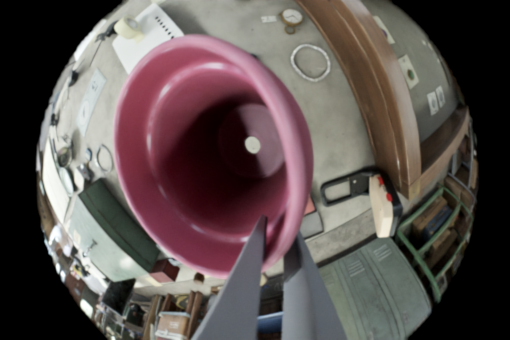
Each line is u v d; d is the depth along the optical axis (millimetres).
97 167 270
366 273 1092
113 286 340
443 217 898
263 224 84
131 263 269
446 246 761
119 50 154
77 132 228
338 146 267
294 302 55
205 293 1772
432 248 829
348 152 271
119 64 187
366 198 314
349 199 303
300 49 202
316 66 213
